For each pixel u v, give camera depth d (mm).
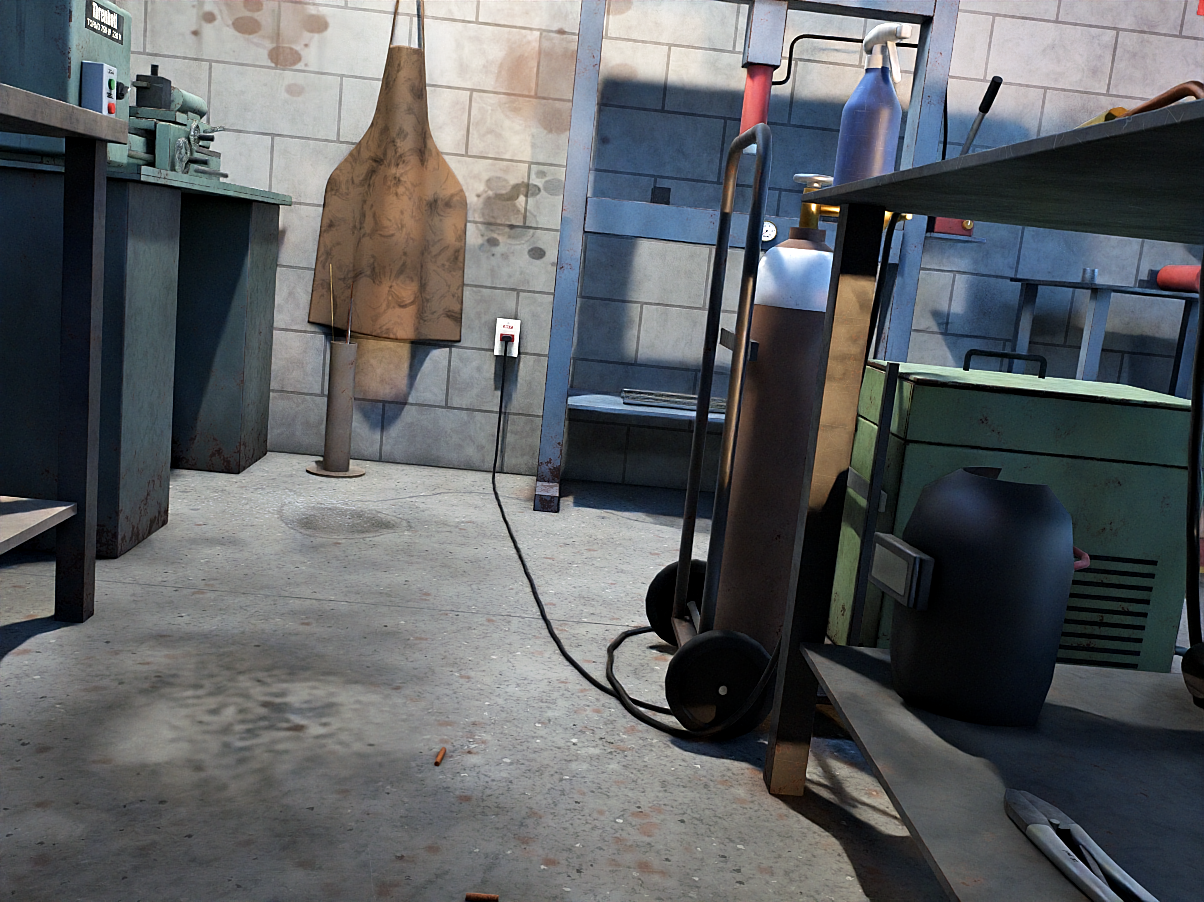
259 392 3441
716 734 1778
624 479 3729
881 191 1253
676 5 3481
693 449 2091
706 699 1768
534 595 2419
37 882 1234
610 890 1335
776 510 1864
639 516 3295
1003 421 1775
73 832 1339
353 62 3475
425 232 3529
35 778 1454
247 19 3442
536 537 2933
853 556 1998
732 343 1915
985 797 1154
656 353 3662
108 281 2292
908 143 3330
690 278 3625
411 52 3327
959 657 1335
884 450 1762
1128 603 1834
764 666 1761
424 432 3678
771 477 1857
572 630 2239
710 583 1783
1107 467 1794
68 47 2215
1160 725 1407
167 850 1322
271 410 3647
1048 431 1780
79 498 1968
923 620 1359
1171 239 1550
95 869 1269
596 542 2945
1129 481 1799
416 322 3550
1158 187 928
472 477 3598
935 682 1356
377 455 3685
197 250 3183
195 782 1487
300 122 3499
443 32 3470
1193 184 882
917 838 1064
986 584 1311
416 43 3472
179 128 2853
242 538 2643
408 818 1451
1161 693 1526
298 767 1557
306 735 1657
